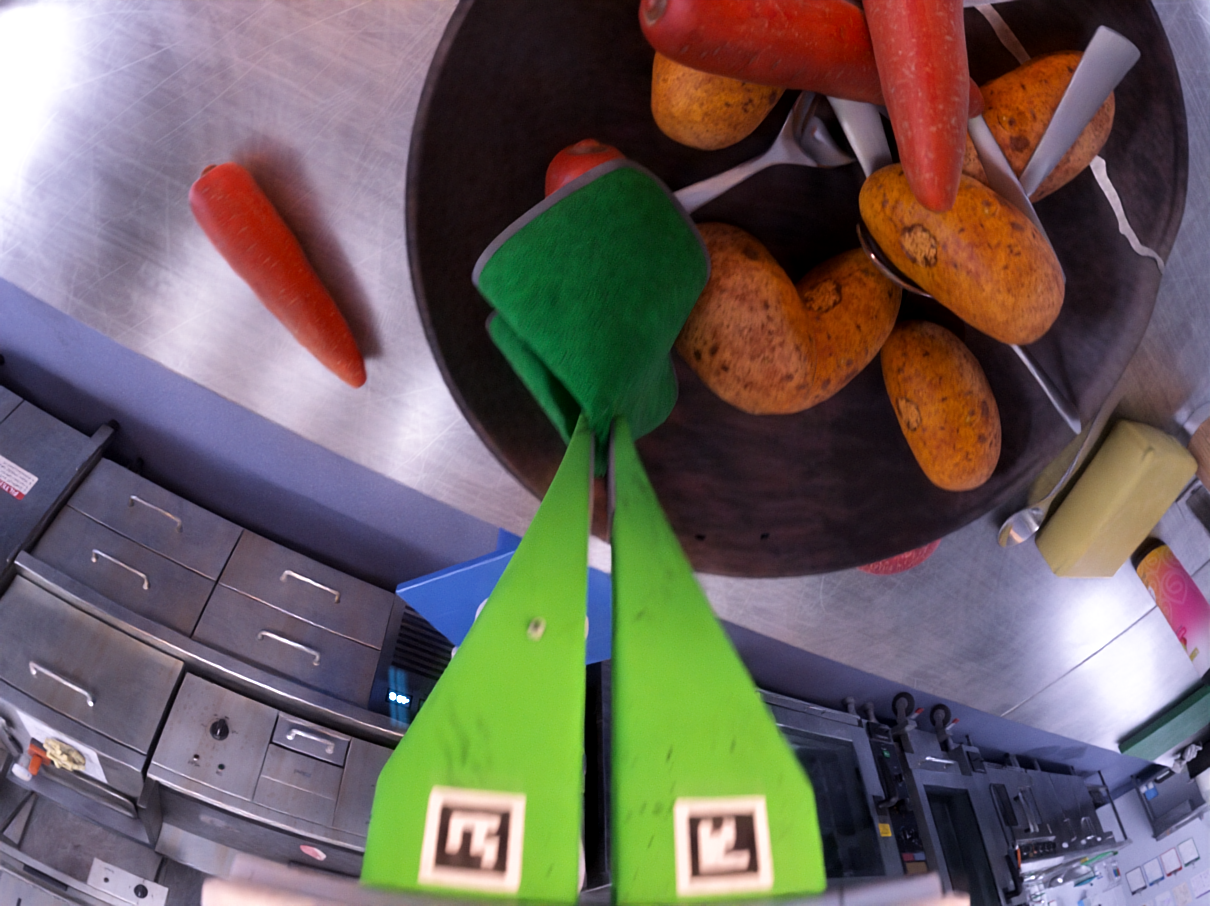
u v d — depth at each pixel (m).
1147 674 0.751
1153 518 0.399
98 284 0.313
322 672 1.377
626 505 0.163
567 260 0.205
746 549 0.363
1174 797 4.471
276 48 0.241
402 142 0.280
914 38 0.136
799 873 0.092
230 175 0.258
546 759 0.108
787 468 0.372
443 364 0.264
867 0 0.145
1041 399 0.312
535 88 0.229
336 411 0.385
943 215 0.214
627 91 0.251
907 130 0.152
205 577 1.348
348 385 0.373
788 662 2.240
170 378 1.378
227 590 1.360
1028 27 0.199
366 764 1.273
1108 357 0.274
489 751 0.108
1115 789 5.223
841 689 2.420
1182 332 0.342
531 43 0.209
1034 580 0.529
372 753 1.303
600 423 0.180
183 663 1.160
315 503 1.664
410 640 1.580
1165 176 0.202
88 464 1.277
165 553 1.307
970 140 0.223
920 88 0.142
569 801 0.102
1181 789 4.439
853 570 0.499
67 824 1.164
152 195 0.282
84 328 1.262
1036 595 0.547
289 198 0.294
